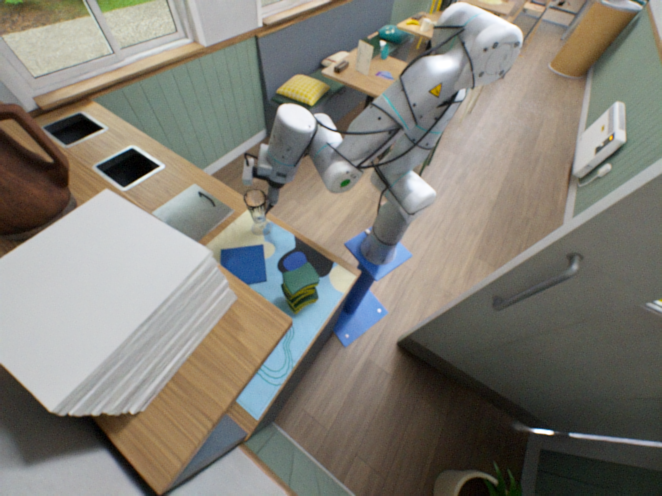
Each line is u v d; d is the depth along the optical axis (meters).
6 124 0.533
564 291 0.723
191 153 2.095
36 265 0.243
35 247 0.252
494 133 3.178
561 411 1.172
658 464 0.930
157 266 0.252
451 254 2.124
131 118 1.600
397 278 1.960
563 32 5.616
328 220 2.210
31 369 0.197
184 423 0.290
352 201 2.355
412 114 0.549
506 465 1.392
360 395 1.514
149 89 1.600
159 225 0.278
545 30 5.586
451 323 1.161
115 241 0.263
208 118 2.058
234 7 1.778
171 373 0.308
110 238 0.265
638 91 2.556
